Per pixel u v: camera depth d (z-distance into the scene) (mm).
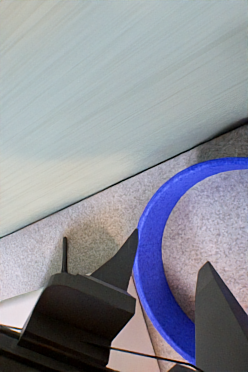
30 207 371
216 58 176
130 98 191
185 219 323
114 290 105
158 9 128
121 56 150
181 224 326
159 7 127
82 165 283
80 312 104
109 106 193
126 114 211
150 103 205
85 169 296
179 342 275
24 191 306
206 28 148
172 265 330
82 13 119
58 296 102
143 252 303
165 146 299
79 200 409
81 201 401
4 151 211
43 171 269
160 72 173
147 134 256
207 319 164
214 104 237
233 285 295
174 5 128
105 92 177
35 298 312
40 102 168
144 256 304
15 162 233
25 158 232
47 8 112
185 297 321
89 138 231
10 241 475
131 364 293
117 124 221
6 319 334
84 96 174
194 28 146
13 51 127
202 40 157
